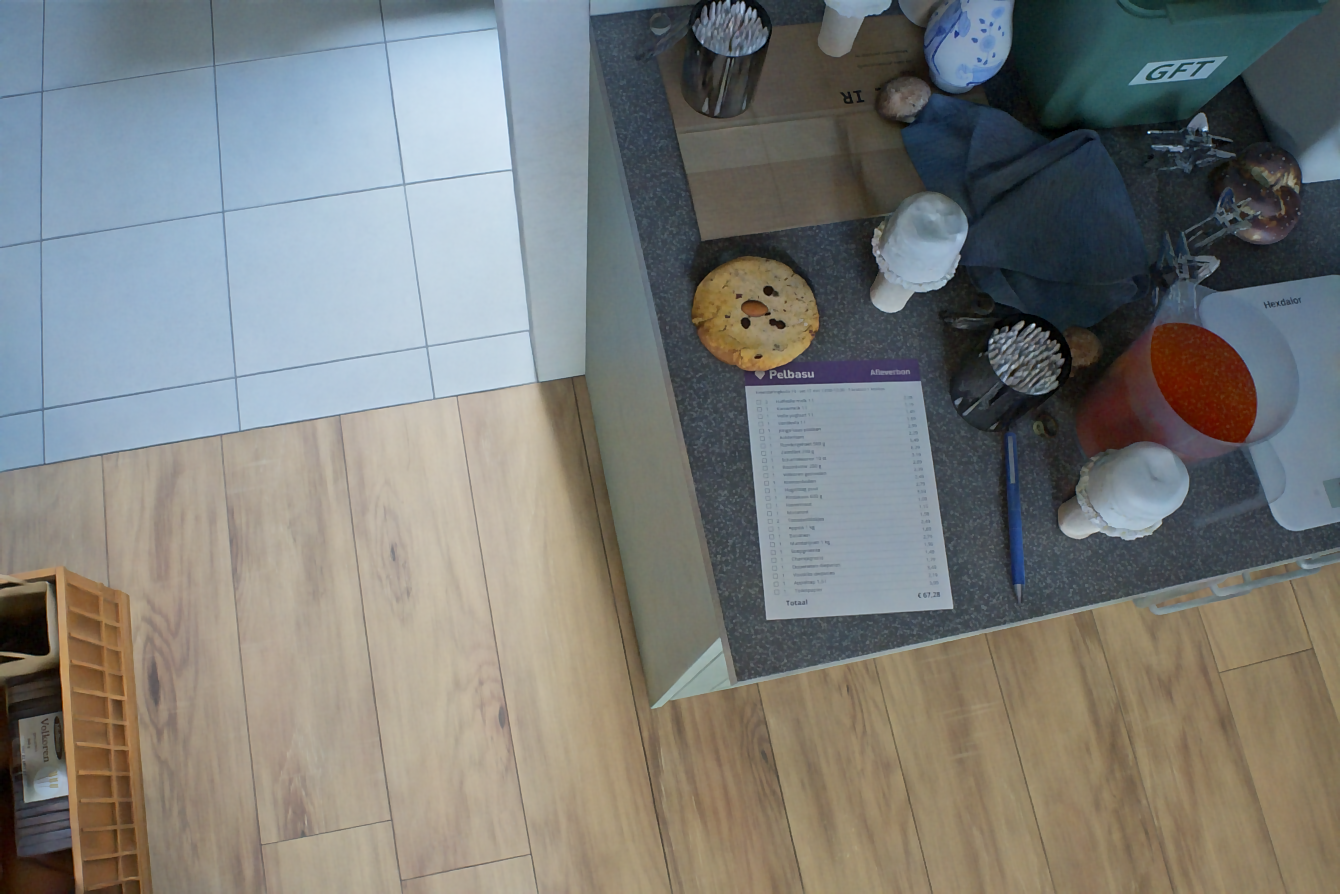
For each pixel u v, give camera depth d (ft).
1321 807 5.531
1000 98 3.134
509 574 5.543
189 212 6.025
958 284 2.917
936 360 2.838
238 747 5.147
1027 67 3.085
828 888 5.193
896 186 2.981
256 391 5.727
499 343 5.942
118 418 5.608
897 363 2.823
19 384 5.615
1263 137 3.190
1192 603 4.653
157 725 5.141
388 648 5.367
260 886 4.957
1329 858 5.447
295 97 6.327
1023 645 5.671
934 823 5.337
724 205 2.910
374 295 5.965
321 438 5.678
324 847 5.041
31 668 4.683
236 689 5.233
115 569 5.359
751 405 2.747
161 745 5.114
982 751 5.473
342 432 5.700
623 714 5.372
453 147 6.311
